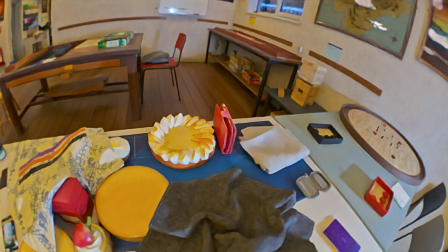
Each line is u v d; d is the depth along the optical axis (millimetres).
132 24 2604
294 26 1922
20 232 143
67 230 224
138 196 323
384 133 864
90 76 2403
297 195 433
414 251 311
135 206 303
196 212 348
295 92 1678
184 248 276
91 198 307
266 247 247
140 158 438
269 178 469
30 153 313
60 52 1259
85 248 184
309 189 449
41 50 1245
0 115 1059
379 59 1068
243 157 519
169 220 291
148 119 1764
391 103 1039
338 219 379
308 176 494
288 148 559
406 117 917
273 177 474
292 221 348
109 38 1414
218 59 3143
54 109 1536
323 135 702
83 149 376
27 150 315
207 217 320
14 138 964
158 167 429
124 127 1587
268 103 1883
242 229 334
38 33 2396
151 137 460
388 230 337
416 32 657
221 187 393
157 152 432
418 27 621
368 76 1210
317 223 368
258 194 396
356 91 1357
